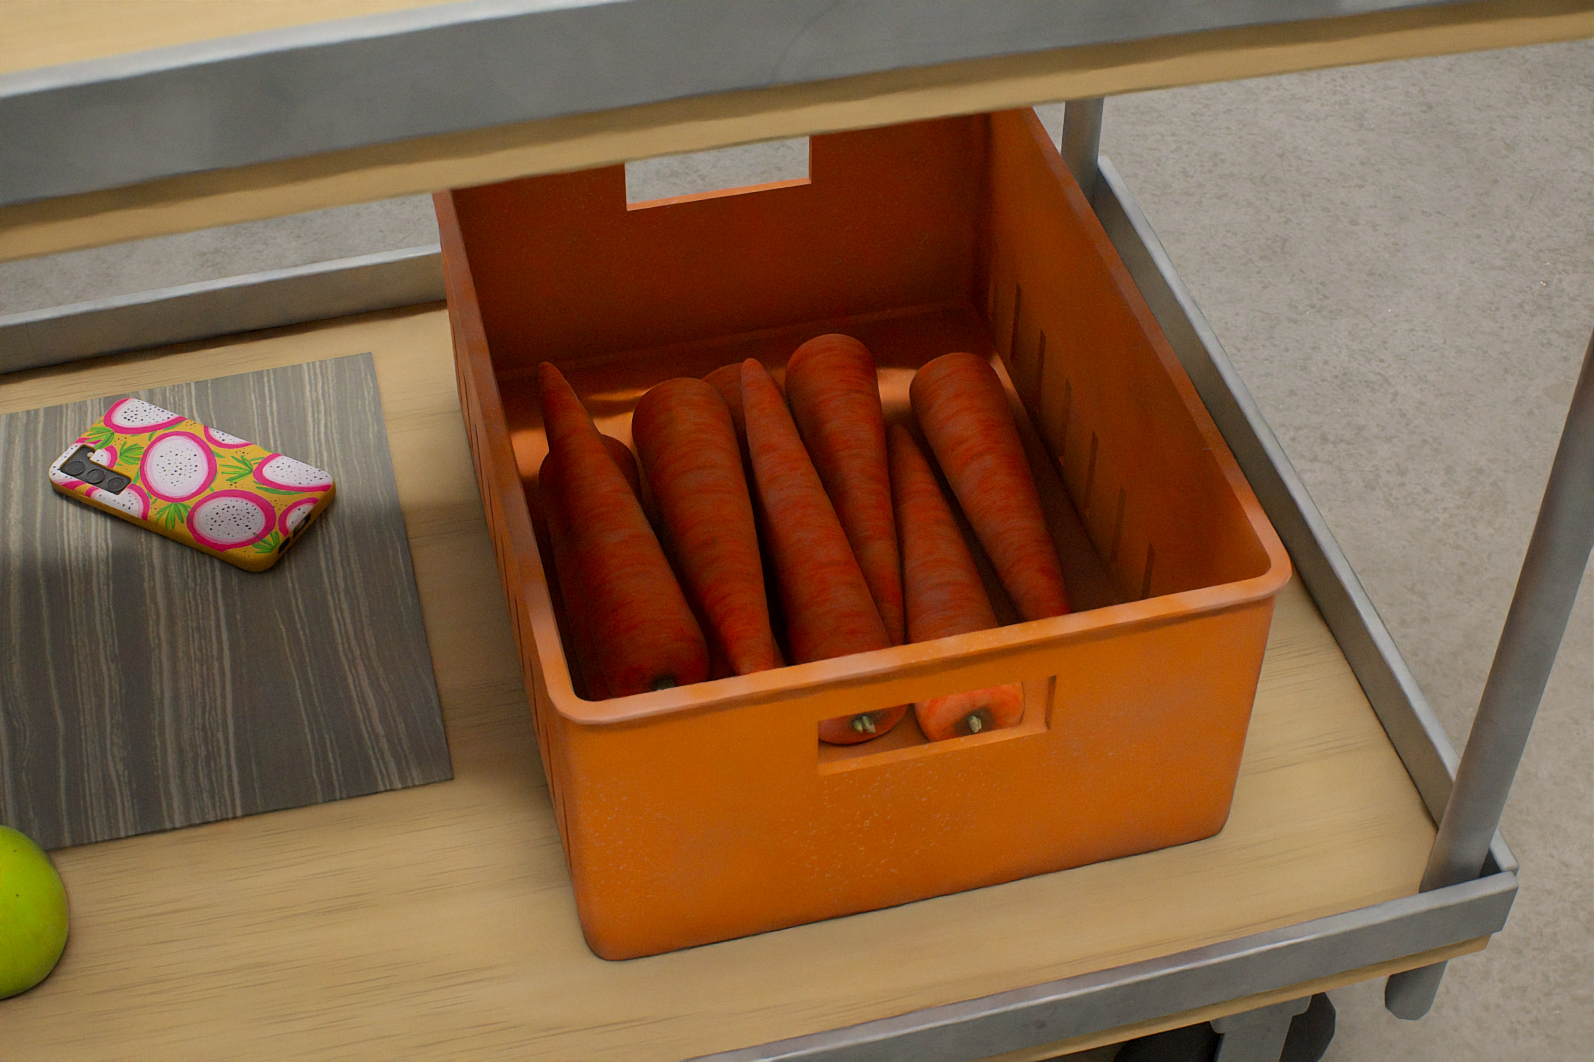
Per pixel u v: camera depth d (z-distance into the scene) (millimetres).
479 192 1202
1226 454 1007
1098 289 1115
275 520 1196
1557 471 856
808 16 607
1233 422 1248
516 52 592
